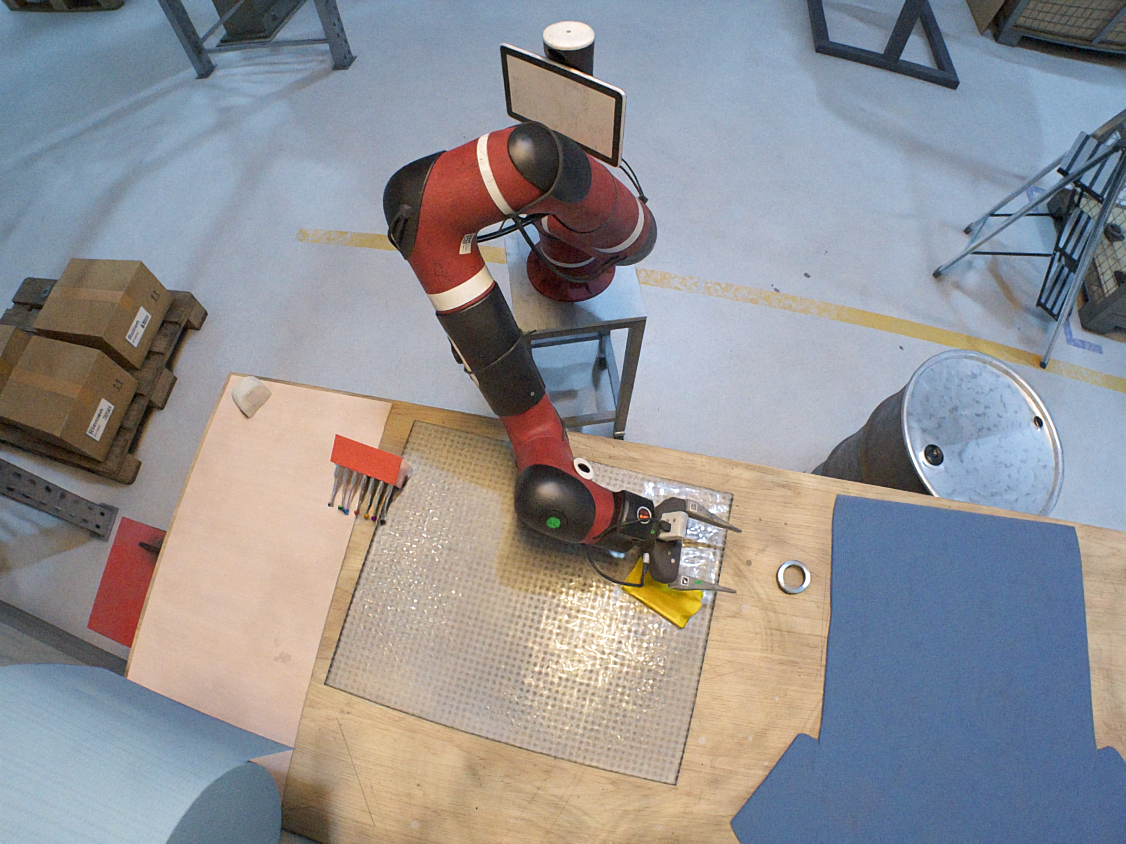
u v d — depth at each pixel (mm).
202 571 1008
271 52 3092
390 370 2167
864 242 2360
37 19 3657
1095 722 844
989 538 988
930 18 3072
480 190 640
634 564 1004
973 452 1231
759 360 2144
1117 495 1885
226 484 1074
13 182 2823
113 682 490
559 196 663
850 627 943
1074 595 934
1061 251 1774
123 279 1905
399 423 1116
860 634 937
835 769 853
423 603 986
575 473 825
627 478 1063
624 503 798
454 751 892
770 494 1043
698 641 950
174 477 2025
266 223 2491
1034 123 2751
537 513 783
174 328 2141
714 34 2982
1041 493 1185
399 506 1053
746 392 2095
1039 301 1980
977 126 2711
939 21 3162
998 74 2936
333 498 1059
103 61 3298
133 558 1390
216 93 2960
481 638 962
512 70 940
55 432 1666
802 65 2871
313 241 2430
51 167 2843
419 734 902
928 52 2992
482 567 1008
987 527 996
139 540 1410
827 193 2472
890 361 2133
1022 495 1185
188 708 513
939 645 919
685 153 2571
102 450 1883
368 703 922
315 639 961
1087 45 2921
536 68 903
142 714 429
